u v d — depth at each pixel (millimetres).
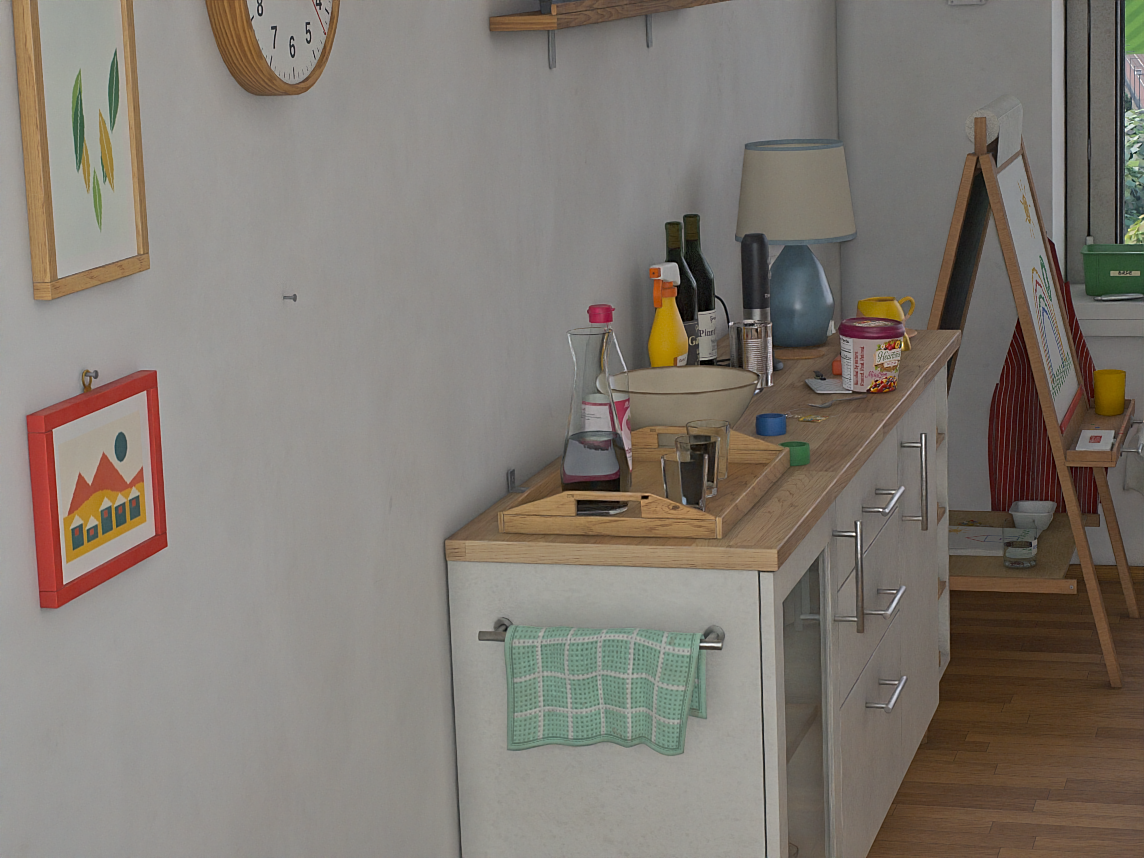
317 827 3022
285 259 2900
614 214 4263
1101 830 4585
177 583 2636
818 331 4866
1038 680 5497
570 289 4017
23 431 2316
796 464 3816
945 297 5378
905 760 4458
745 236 4609
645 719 3364
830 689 3760
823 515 3668
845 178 4824
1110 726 5168
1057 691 5414
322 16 2897
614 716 3371
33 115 2294
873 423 4116
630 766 3434
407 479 3304
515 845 3503
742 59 5196
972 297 6250
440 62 3403
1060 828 4603
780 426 4046
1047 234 6171
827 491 3650
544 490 3643
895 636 4327
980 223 5787
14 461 2300
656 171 4531
